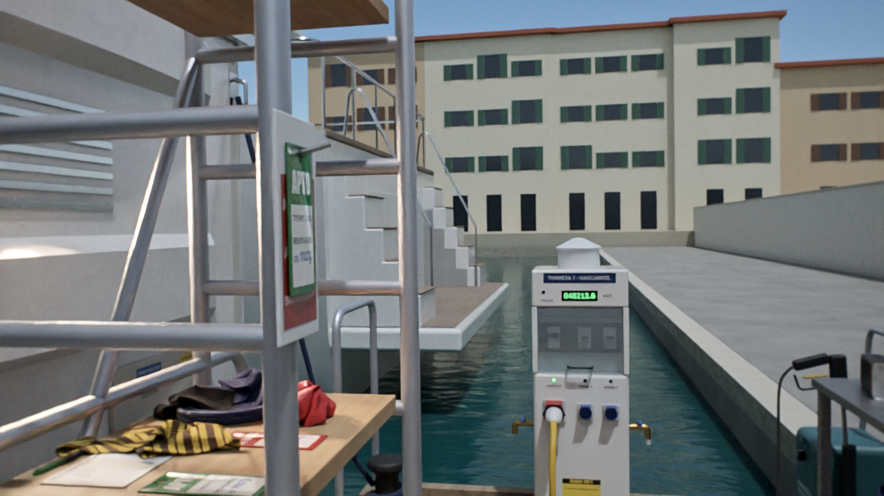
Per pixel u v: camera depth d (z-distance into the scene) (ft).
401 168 5.674
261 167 3.107
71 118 3.291
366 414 5.124
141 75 8.025
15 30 6.159
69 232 7.039
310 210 3.251
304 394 4.766
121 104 7.882
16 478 3.891
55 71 6.867
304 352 10.781
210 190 9.826
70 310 6.593
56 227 6.860
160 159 5.532
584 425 9.871
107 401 4.772
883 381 7.107
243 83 10.451
